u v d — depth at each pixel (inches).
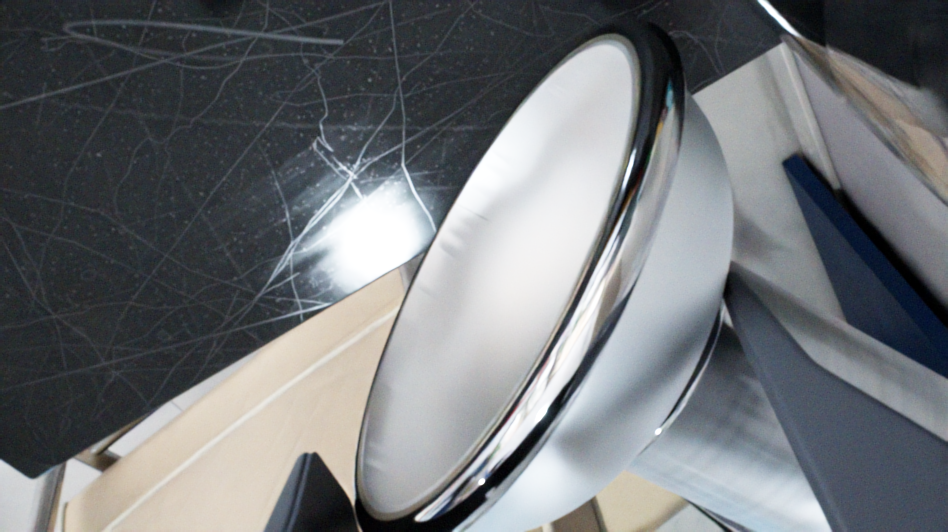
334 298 11.74
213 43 9.64
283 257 11.22
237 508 31.61
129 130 9.89
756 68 57.38
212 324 11.45
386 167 10.95
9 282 10.43
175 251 10.79
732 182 61.64
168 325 11.29
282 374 37.40
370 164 10.88
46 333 10.90
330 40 9.96
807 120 56.35
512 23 10.42
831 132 55.07
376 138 10.72
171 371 11.65
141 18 9.32
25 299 10.59
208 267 11.02
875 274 53.91
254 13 9.59
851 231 56.16
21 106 9.45
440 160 11.10
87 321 10.96
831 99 51.39
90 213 10.26
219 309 11.36
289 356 37.74
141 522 34.92
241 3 9.51
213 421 38.04
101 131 9.81
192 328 11.40
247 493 31.85
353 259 11.51
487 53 10.53
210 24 9.53
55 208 10.12
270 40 9.79
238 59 9.80
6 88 9.32
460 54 10.45
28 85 9.36
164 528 33.58
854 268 58.15
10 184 9.85
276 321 11.68
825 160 58.36
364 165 10.86
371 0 9.85
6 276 10.38
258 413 35.04
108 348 11.23
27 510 60.16
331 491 6.75
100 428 11.82
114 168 10.06
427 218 11.48
